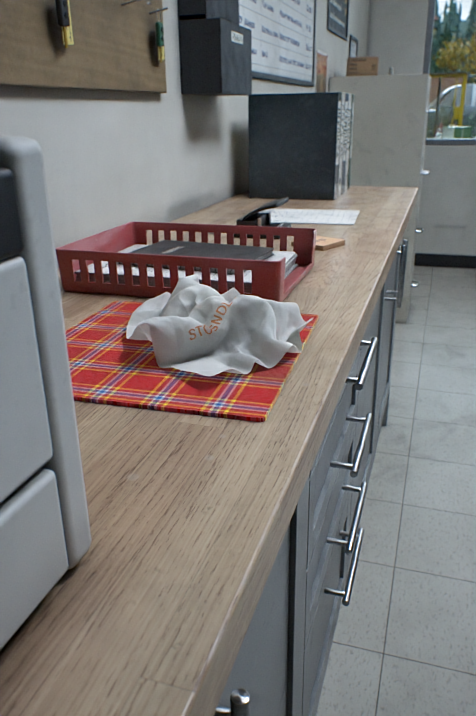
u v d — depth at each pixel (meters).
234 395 0.577
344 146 1.915
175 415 0.550
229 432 0.519
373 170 3.364
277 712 0.776
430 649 1.433
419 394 2.712
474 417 2.502
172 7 1.430
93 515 0.415
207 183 1.752
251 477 0.455
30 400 0.297
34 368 0.298
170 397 0.575
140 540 0.390
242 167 2.037
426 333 3.445
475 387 2.770
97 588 0.351
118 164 1.267
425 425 2.446
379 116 3.259
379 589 1.615
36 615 0.333
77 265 0.975
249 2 1.931
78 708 0.280
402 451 2.263
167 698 0.284
